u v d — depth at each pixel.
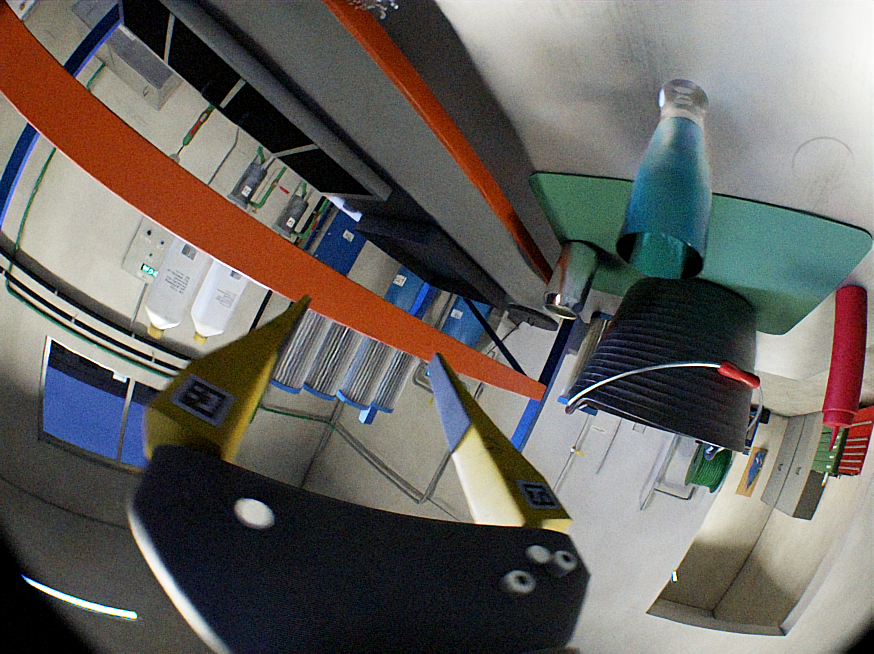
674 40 0.168
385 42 0.305
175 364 1.949
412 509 2.425
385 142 0.477
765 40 0.123
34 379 0.795
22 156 0.189
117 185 0.147
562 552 0.055
